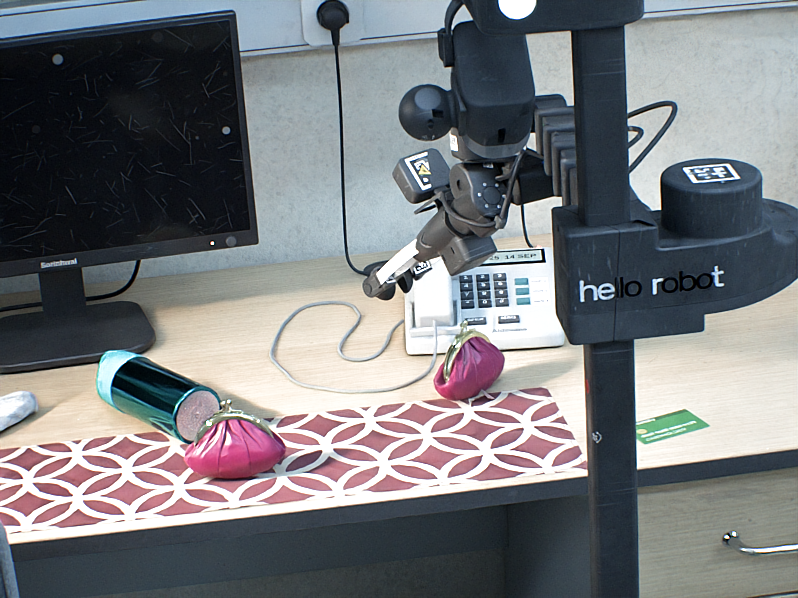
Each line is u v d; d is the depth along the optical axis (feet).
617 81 5.535
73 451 7.936
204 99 8.601
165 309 9.193
